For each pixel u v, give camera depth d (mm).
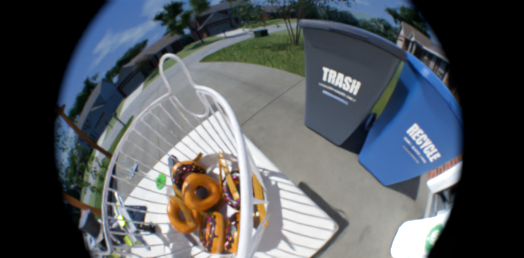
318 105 852
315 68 619
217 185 271
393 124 395
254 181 231
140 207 173
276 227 221
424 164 201
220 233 169
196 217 223
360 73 407
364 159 773
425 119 159
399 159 416
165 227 237
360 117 597
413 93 192
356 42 300
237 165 314
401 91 333
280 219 231
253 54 3285
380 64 276
